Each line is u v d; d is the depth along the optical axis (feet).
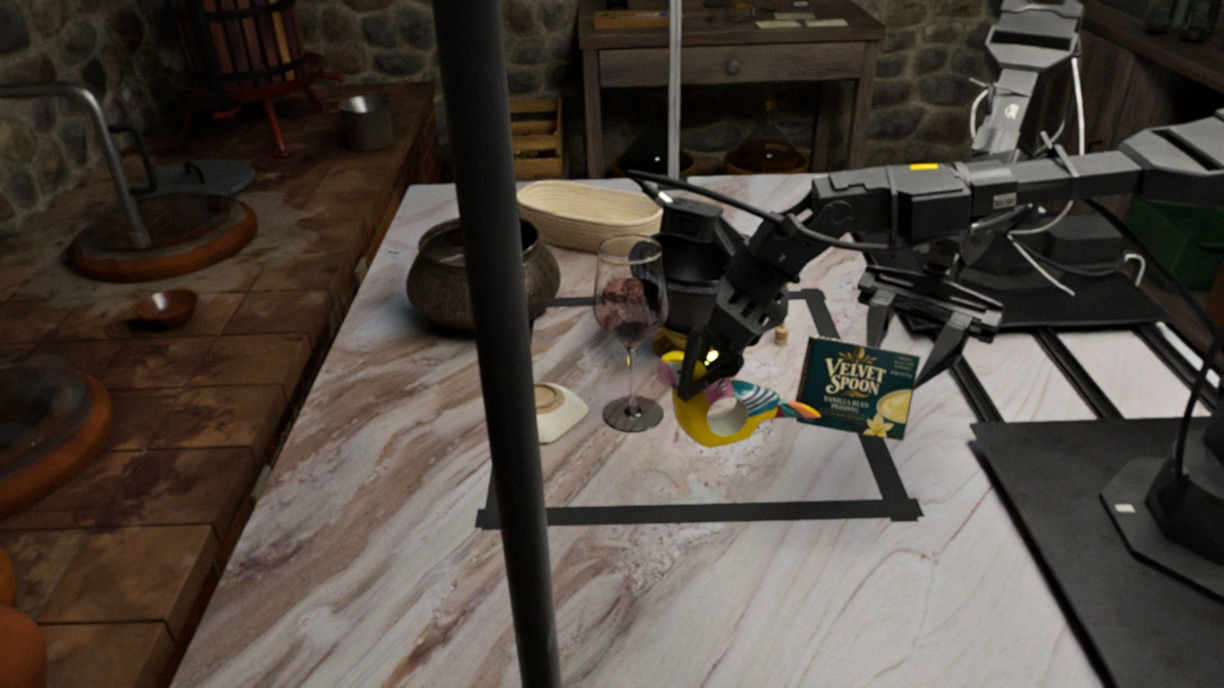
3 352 5.517
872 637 2.690
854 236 5.083
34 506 4.276
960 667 2.587
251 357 5.384
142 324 5.798
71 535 4.100
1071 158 2.293
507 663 2.648
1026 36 3.479
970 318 2.925
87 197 7.717
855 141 9.405
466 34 0.737
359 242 6.952
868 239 4.850
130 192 5.219
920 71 10.753
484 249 0.848
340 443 3.579
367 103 8.665
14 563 3.948
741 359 2.438
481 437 3.588
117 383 5.181
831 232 2.289
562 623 2.772
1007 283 4.325
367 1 10.075
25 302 6.085
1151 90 8.714
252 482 4.745
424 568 2.986
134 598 3.762
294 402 5.450
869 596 2.828
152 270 6.240
